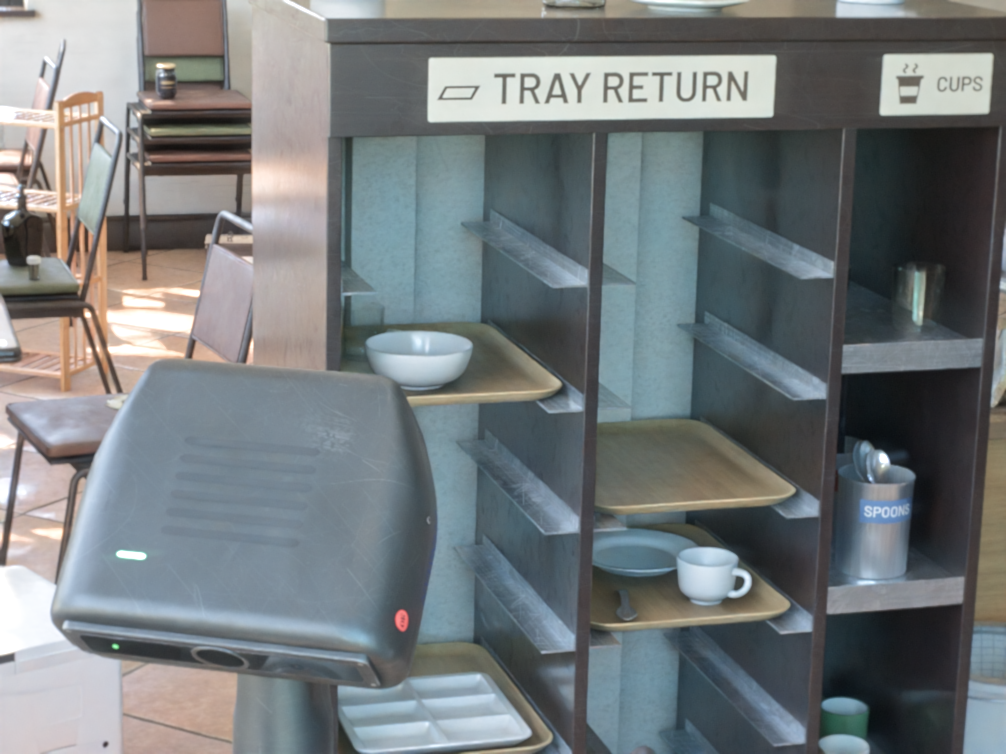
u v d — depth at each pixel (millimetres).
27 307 6325
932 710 3246
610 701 3523
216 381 958
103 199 6380
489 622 3391
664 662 3585
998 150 2991
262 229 3173
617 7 2918
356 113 2732
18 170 8129
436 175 3293
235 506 930
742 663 3335
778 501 3069
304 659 909
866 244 3384
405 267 3265
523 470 3179
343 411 942
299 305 2946
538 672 3161
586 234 2875
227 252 5153
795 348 3100
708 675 3355
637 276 3416
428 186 3293
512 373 3071
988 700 3410
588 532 2959
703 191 3399
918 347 3030
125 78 9087
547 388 2991
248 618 906
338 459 932
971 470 3102
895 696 3359
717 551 3202
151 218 9233
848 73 2895
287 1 2904
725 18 2830
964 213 3088
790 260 3061
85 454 4891
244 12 9155
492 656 3357
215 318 5151
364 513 919
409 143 3223
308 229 2869
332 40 2700
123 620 919
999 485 3724
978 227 3052
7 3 8990
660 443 3349
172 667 4903
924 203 3199
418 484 932
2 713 3703
